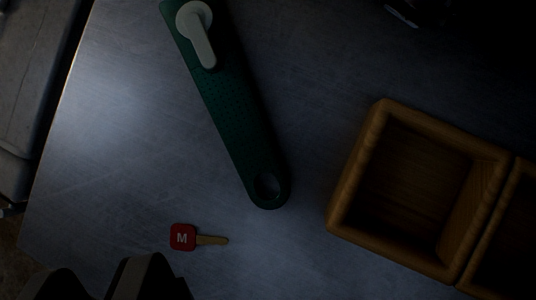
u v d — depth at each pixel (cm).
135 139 31.6
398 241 23.6
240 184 29.1
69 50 40.8
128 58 31.6
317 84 27.0
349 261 26.8
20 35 41.2
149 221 31.5
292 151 27.8
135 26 31.3
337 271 27.1
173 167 30.7
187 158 30.3
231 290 29.6
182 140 30.4
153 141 31.1
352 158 23.7
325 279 27.3
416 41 24.7
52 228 34.6
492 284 21.4
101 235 33.0
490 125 23.4
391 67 25.4
